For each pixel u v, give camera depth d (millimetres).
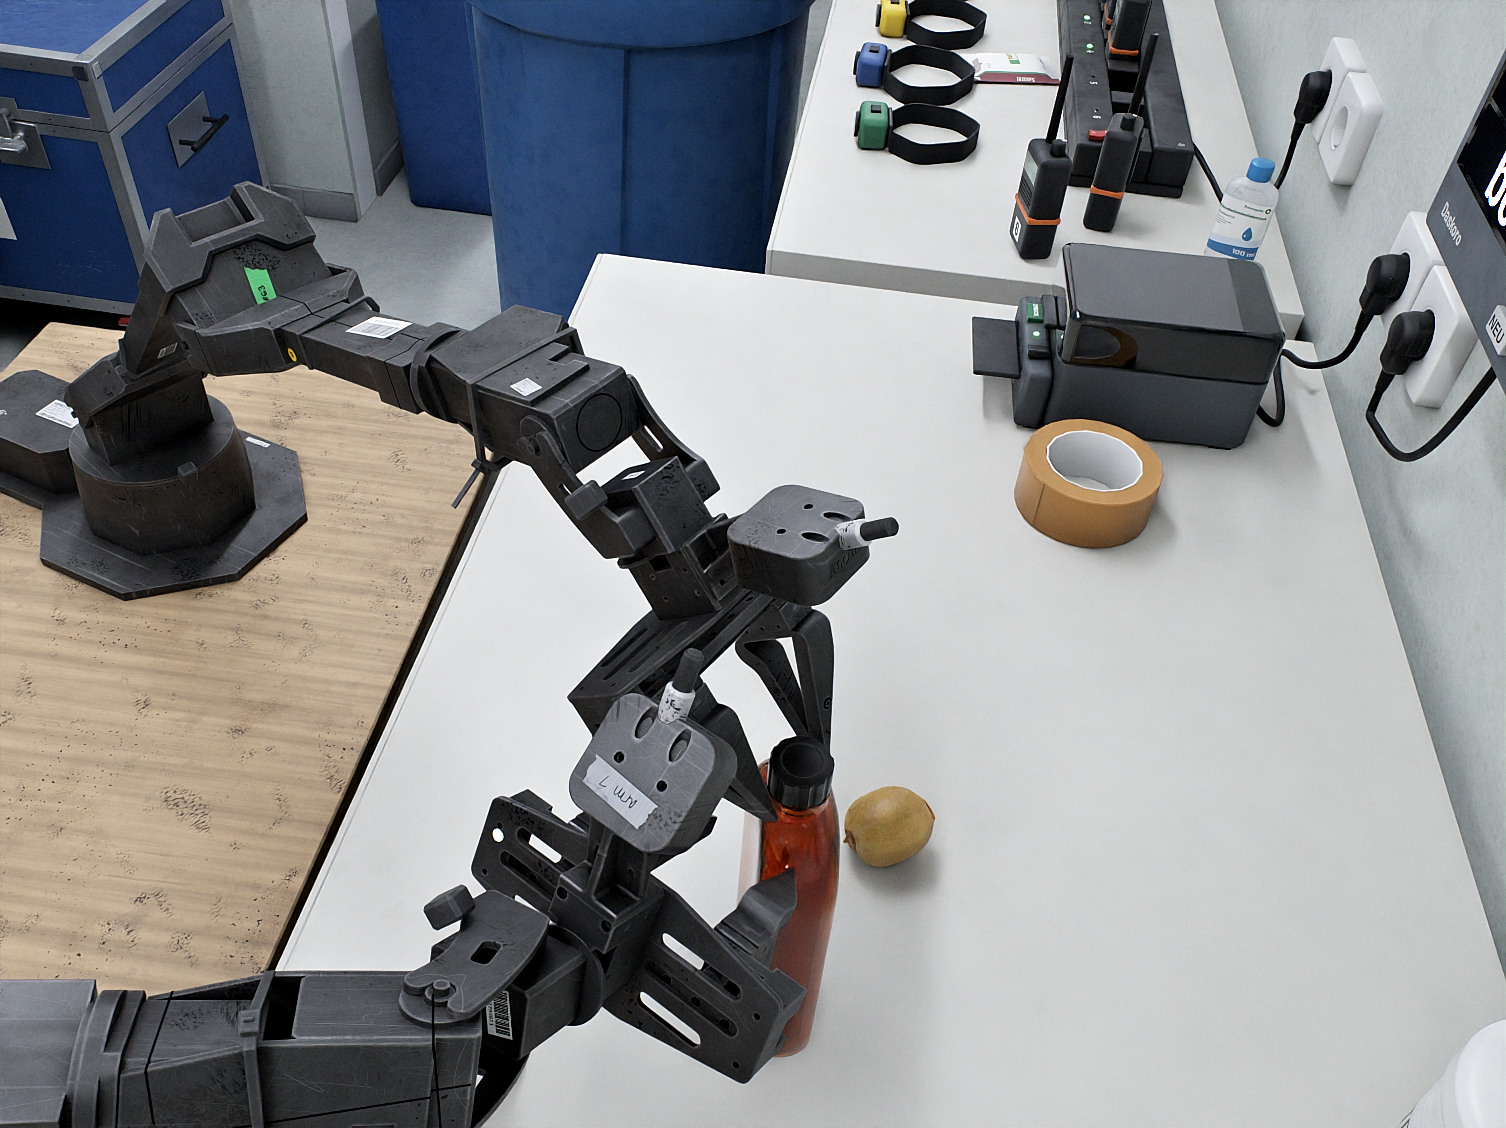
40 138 2286
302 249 786
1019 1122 719
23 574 1047
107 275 2470
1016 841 852
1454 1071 612
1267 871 846
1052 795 880
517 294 2325
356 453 1178
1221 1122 726
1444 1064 759
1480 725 922
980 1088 732
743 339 1251
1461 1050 620
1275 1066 751
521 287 2302
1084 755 907
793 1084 727
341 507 1125
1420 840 871
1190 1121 725
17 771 912
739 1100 719
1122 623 1002
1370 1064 756
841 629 981
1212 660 979
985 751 904
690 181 2089
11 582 1040
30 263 2478
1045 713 932
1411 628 1049
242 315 736
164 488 1022
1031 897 822
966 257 1384
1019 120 1629
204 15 2511
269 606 1037
